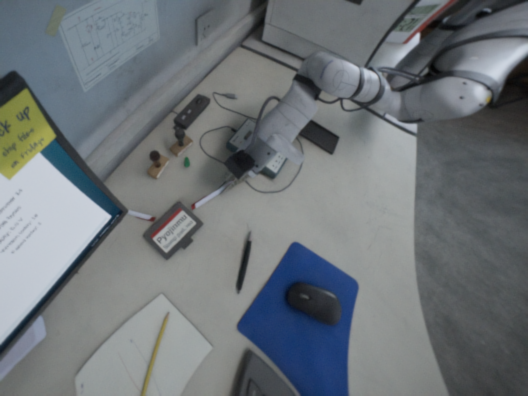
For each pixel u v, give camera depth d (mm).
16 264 205
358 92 366
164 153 591
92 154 476
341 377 322
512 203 1204
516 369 871
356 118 648
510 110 1619
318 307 343
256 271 426
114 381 317
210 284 415
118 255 449
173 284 416
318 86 383
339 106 676
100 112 448
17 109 142
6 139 143
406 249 424
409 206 478
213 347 344
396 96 439
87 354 339
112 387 315
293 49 791
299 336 345
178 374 319
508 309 952
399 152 571
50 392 323
